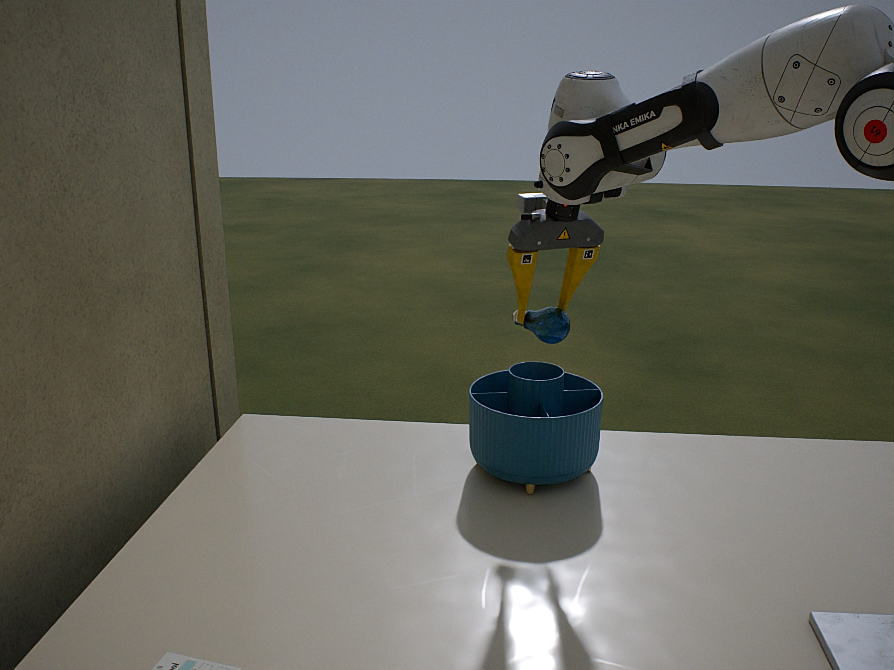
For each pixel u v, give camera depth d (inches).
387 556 42.93
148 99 50.85
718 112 32.29
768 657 34.86
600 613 38.10
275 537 44.73
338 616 37.94
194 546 43.76
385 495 49.46
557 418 47.25
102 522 47.51
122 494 49.76
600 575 41.15
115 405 48.59
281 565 42.06
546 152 38.35
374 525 46.02
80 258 44.23
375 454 55.05
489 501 48.72
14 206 38.37
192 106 56.68
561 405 50.85
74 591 44.70
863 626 35.96
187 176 56.98
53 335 42.04
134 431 51.02
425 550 43.50
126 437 50.04
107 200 46.70
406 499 48.97
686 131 33.02
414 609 38.48
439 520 46.56
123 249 48.77
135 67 49.01
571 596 39.44
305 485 50.69
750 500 48.58
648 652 35.35
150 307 52.49
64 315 42.96
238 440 57.21
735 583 40.31
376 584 40.46
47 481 41.94
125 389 49.71
